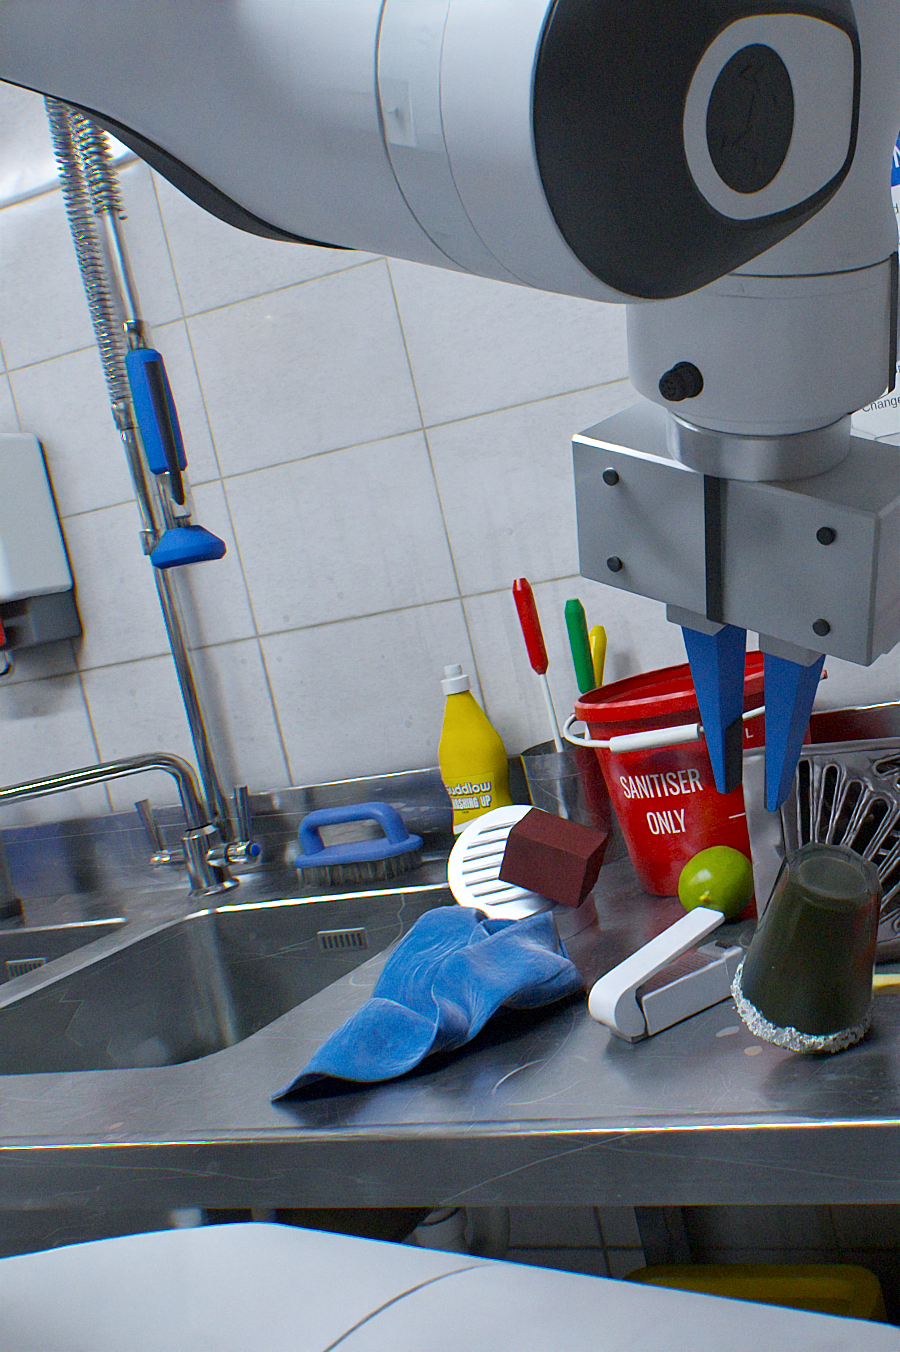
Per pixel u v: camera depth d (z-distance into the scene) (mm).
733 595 427
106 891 1628
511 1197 719
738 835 1094
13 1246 892
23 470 1570
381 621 1479
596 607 1390
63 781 1440
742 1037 789
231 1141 782
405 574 1461
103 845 1634
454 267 314
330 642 1505
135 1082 926
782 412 380
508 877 1076
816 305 368
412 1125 749
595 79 255
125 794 1633
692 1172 680
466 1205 730
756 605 424
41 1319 161
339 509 1479
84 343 1566
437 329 1410
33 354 1593
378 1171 747
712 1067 755
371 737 1503
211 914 1427
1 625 1533
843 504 392
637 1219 1387
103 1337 164
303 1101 828
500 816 1155
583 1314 166
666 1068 766
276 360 1481
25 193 1566
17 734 1679
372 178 289
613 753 1063
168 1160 798
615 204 269
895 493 401
